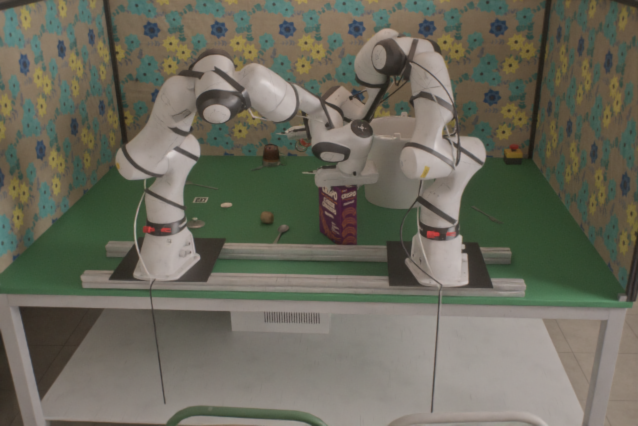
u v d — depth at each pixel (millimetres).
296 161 3090
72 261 2193
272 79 1748
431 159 1839
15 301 2064
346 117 2286
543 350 2619
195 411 1414
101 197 2713
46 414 2319
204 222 2454
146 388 2442
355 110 2280
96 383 2473
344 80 3004
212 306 2021
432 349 2637
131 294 2012
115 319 2877
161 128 1808
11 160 2181
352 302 1980
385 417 2277
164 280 1964
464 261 2036
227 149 3176
